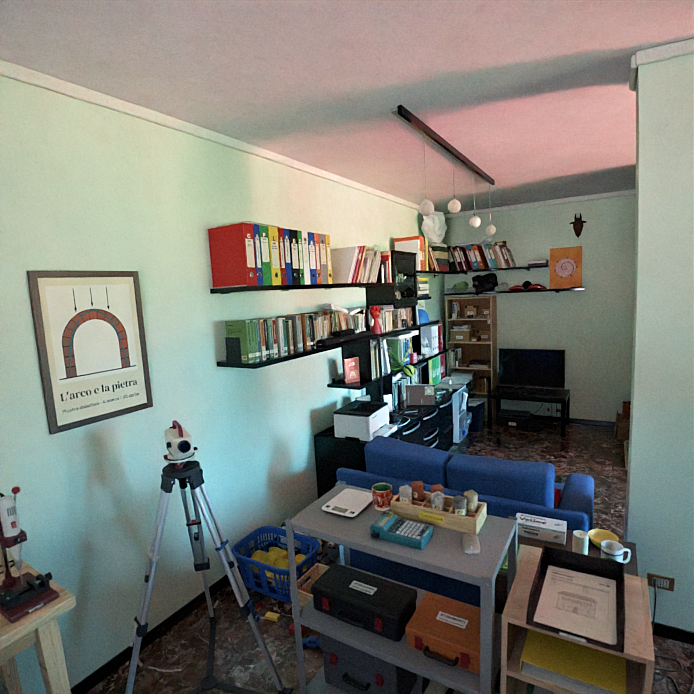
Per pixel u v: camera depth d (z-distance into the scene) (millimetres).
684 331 1910
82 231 1946
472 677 1424
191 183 2450
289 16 1516
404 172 3713
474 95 2247
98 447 2032
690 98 1778
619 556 1679
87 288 1955
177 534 2420
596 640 1179
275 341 2693
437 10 1522
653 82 1837
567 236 5227
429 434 4155
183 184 2404
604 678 1210
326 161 3284
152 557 1779
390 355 4257
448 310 5911
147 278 2234
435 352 5022
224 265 2515
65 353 1881
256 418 2951
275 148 2924
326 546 2930
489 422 5457
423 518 1643
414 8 1506
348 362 3615
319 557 2945
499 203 5350
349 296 3944
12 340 1720
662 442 2011
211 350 2607
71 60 1685
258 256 2509
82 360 1944
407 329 4271
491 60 1891
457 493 2327
